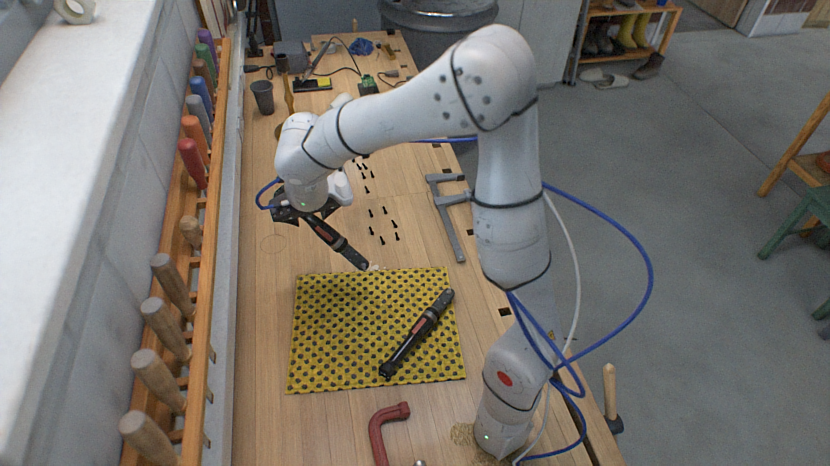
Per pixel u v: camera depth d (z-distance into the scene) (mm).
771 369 2049
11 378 354
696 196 2794
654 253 2475
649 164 2981
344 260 1219
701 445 1818
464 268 1218
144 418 493
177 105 1000
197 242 805
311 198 809
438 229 1307
